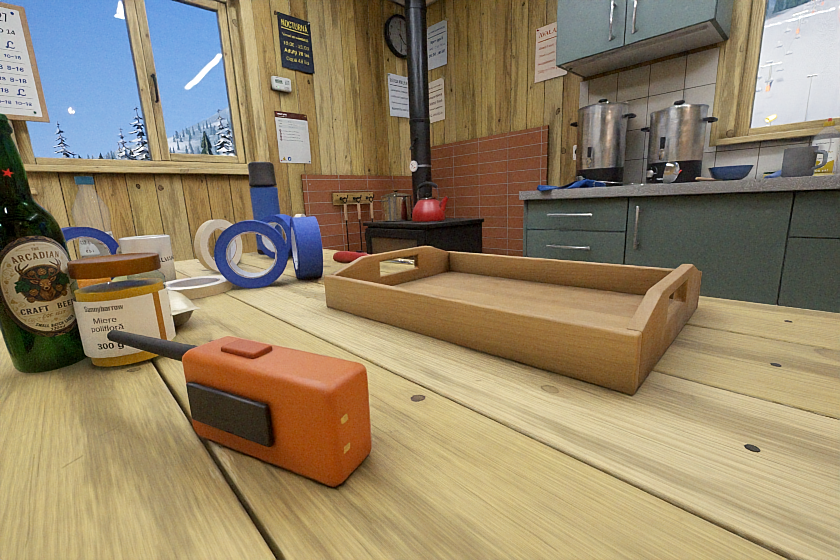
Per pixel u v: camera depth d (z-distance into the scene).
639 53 1.769
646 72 1.880
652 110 1.889
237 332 0.429
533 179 2.401
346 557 0.151
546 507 0.171
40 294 0.326
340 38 2.488
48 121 1.606
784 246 1.214
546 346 0.298
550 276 0.558
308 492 0.186
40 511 0.181
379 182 2.815
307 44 2.338
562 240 1.752
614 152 1.833
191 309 0.448
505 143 2.503
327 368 0.194
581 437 0.219
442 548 0.153
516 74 2.391
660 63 1.833
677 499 0.173
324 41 2.416
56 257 0.335
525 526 0.162
